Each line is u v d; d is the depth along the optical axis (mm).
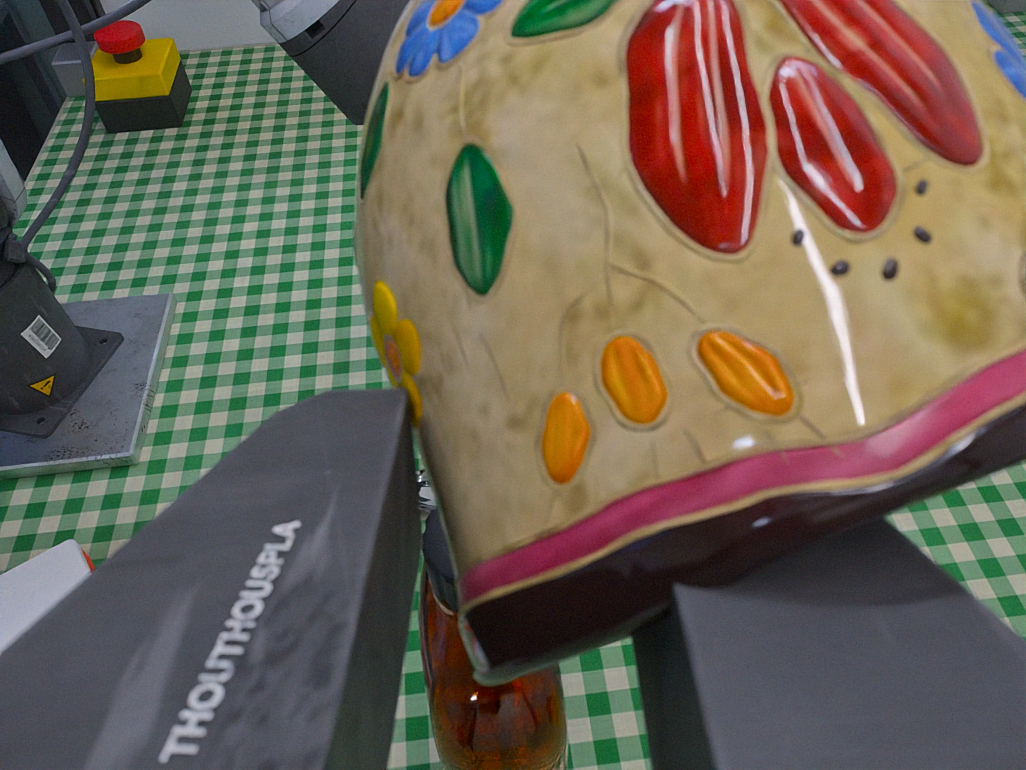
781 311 70
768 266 71
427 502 475
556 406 77
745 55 75
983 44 84
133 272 623
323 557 73
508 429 82
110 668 63
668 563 71
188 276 618
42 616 68
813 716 59
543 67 81
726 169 73
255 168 710
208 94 795
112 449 496
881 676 62
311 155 720
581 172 78
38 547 467
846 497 66
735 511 68
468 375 86
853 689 61
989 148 75
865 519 67
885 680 62
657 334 73
